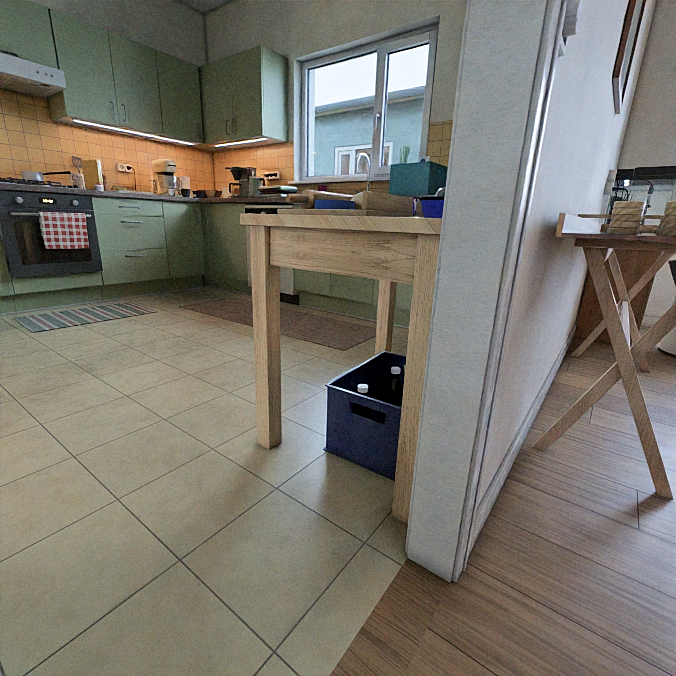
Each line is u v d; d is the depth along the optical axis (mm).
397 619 721
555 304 1359
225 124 3587
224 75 3515
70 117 2992
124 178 3641
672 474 1180
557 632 707
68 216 2770
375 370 1451
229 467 1143
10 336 2261
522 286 776
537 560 859
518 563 849
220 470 1128
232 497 1021
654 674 645
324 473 1130
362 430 1140
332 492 1052
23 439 1248
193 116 3736
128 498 1004
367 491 1060
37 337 2260
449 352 681
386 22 2837
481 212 596
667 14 2564
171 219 3516
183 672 626
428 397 728
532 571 831
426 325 794
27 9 2630
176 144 3976
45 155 3124
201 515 956
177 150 3998
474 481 725
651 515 1006
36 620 698
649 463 1082
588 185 1440
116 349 2104
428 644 680
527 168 555
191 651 656
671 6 2545
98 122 3126
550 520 978
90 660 638
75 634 677
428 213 958
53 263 2814
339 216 843
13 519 924
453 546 769
